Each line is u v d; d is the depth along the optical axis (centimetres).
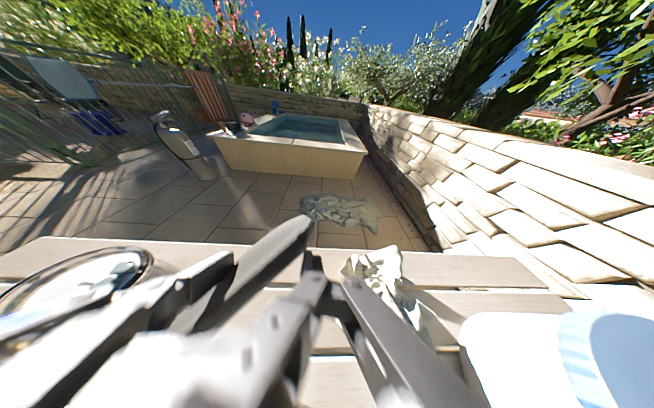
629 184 42.6
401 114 177.8
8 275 18.2
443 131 112.3
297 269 22.9
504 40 318.8
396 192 170.0
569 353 10.4
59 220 96.8
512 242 68.0
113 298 5.5
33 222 93.6
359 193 167.2
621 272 45.2
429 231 115.6
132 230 97.0
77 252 21.2
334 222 124.7
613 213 46.0
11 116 107.1
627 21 222.1
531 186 63.7
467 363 15.7
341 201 142.9
